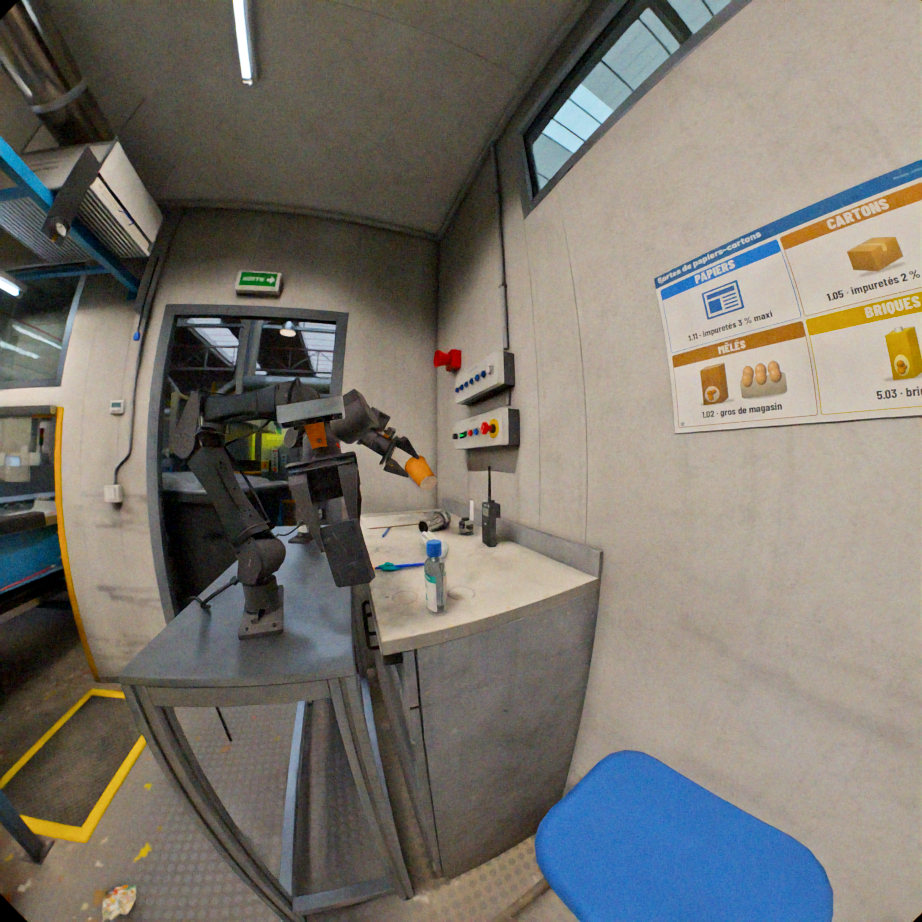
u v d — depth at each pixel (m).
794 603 0.211
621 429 0.491
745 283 0.260
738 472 0.298
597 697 0.484
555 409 0.666
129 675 0.173
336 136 0.780
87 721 0.408
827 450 0.194
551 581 0.521
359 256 1.342
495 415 0.815
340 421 0.392
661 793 0.207
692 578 0.349
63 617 0.848
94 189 0.315
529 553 0.701
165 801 0.329
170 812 0.305
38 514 0.529
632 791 0.224
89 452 0.725
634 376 0.459
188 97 0.392
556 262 0.627
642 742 0.360
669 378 0.395
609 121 0.385
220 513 0.374
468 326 1.145
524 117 0.665
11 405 0.475
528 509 0.768
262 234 1.089
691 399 0.360
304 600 0.466
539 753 0.456
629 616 0.449
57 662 0.551
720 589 0.306
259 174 0.866
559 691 0.475
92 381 0.724
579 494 0.593
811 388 0.206
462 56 0.501
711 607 0.313
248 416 0.395
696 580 0.343
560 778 0.496
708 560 0.329
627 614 0.453
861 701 0.108
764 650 0.231
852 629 0.143
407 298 1.473
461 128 0.811
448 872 0.338
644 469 0.446
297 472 0.332
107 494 0.746
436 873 0.328
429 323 1.532
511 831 0.426
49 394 0.599
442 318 1.473
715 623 0.303
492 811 0.399
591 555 0.535
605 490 0.527
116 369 0.787
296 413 0.310
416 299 1.497
